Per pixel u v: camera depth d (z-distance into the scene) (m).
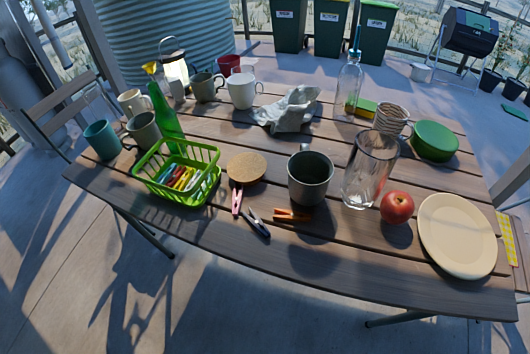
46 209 1.252
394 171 0.477
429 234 0.355
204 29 2.249
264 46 3.332
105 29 1.919
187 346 0.773
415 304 0.285
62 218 1.204
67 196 1.340
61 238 1.098
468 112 1.992
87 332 0.752
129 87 2.454
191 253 1.082
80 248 1.063
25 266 0.932
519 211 1.121
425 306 0.280
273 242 0.376
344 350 0.756
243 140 0.563
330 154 0.519
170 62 0.638
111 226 1.180
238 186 0.462
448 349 0.686
